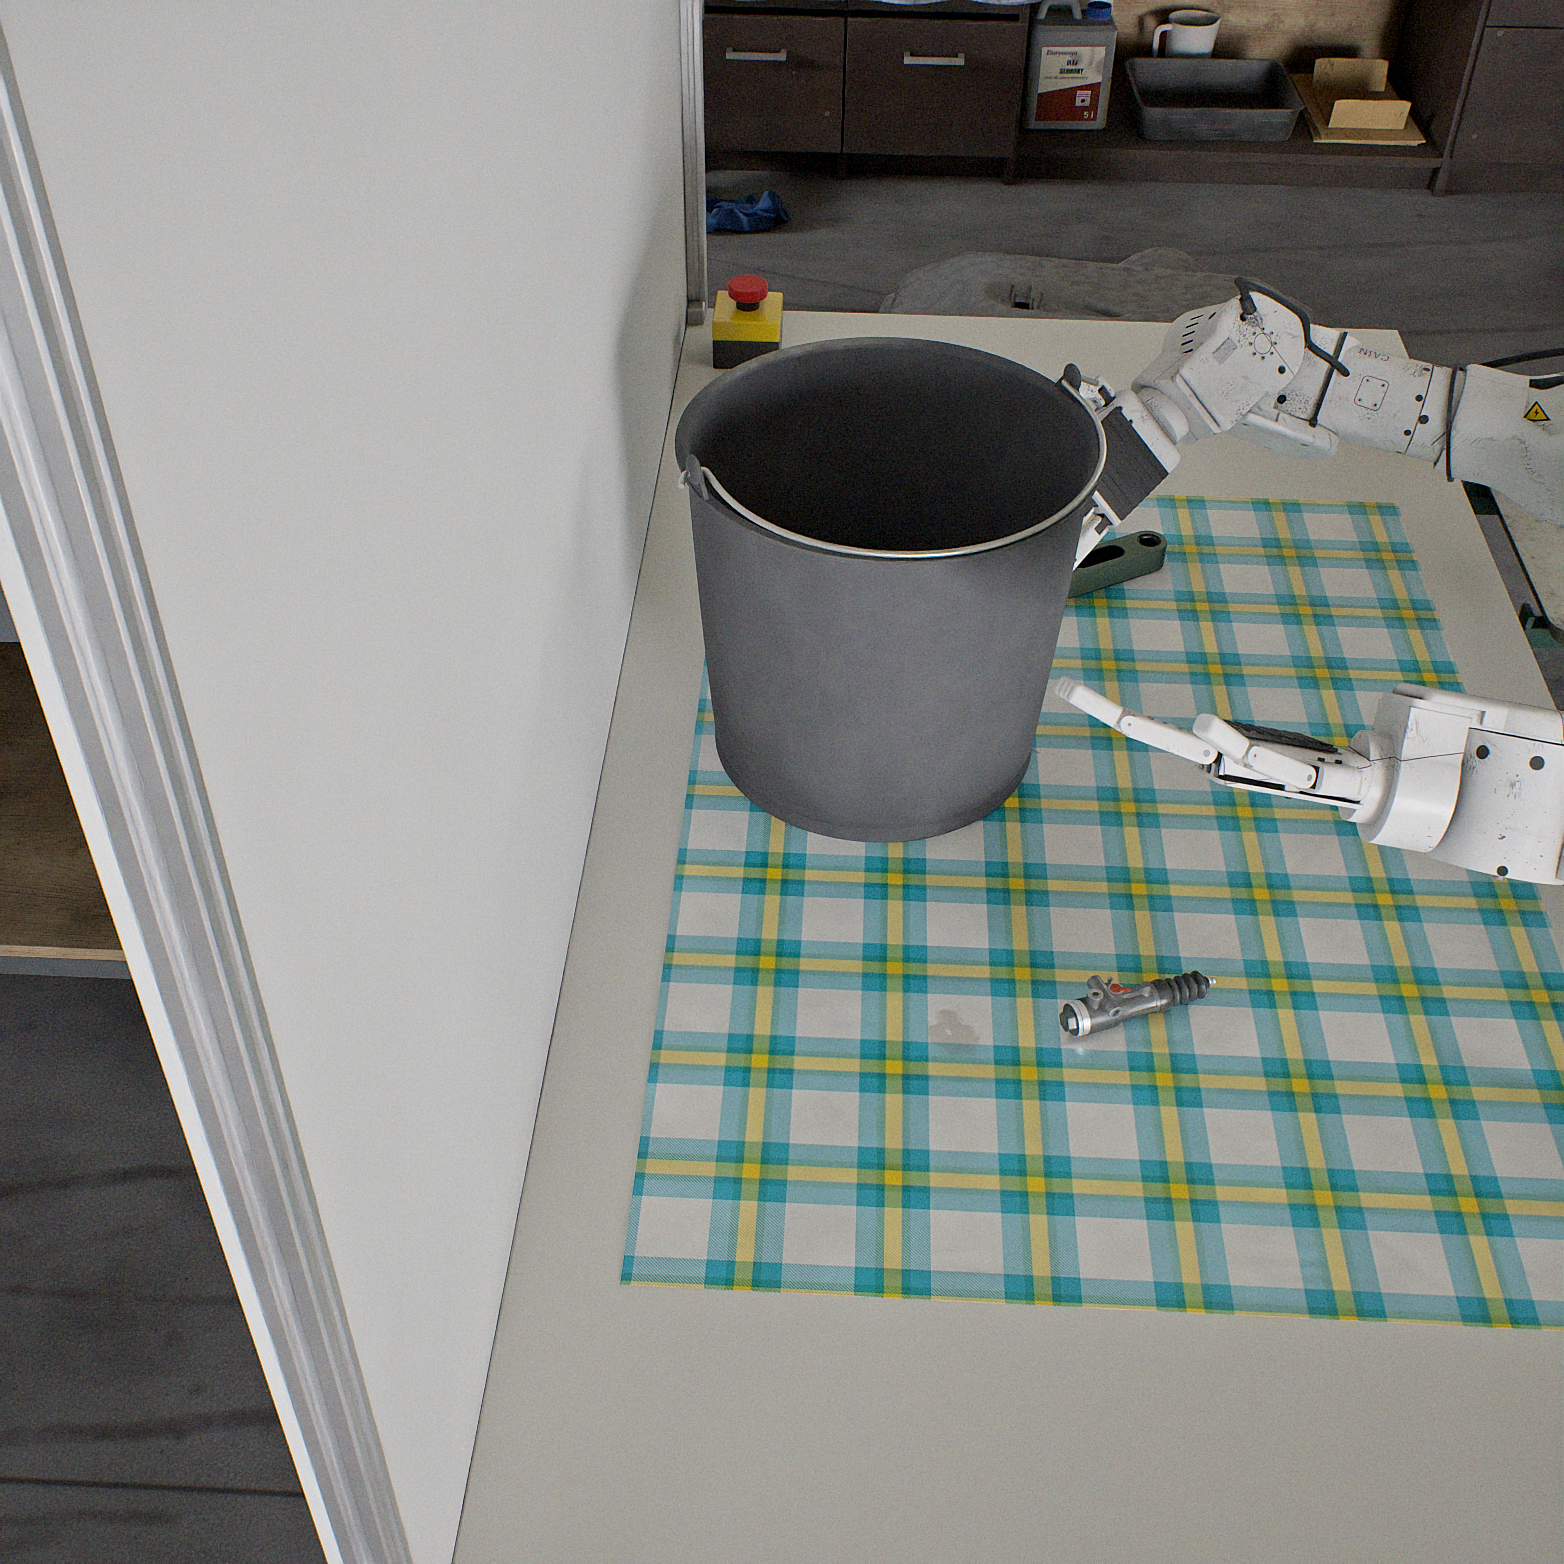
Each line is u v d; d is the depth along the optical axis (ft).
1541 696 4.881
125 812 1.496
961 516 4.720
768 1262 3.544
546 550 3.650
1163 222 13.244
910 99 13.087
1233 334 4.768
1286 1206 3.651
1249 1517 3.171
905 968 4.124
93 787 1.483
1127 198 13.547
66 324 1.251
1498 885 4.338
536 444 3.487
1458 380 4.882
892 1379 3.362
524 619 3.433
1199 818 4.506
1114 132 13.721
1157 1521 3.164
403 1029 2.594
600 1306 3.472
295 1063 2.076
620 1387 3.346
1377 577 5.281
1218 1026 4.003
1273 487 5.642
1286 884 4.335
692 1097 3.844
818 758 4.259
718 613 4.198
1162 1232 3.603
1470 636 5.078
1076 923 4.233
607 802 4.536
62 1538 5.873
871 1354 3.400
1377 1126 3.802
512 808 3.387
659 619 5.106
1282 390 4.954
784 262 12.714
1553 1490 3.212
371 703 2.347
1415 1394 3.348
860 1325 3.446
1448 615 5.151
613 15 4.293
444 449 2.706
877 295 12.356
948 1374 3.371
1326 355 4.893
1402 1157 3.743
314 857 2.119
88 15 1.416
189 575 1.681
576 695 4.138
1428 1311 3.475
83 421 1.299
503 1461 3.237
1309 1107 3.838
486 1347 3.343
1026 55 13.497
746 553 3.961
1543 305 12.325
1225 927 4.228
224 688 1.788
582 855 4.340
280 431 1.930
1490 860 3.302
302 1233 1.900
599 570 4.436
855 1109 3.824
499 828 3.265
